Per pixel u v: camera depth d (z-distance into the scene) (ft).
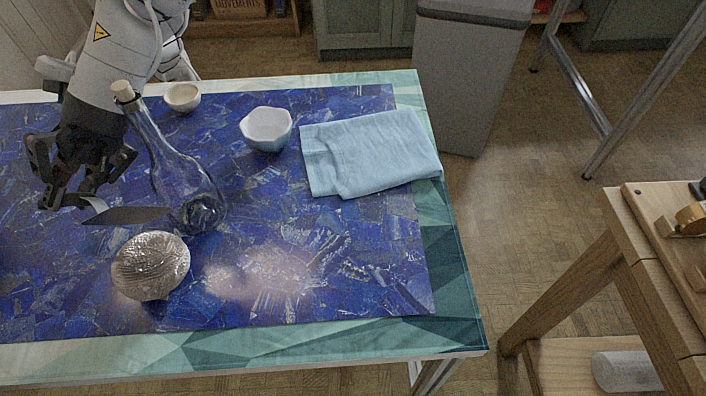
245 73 6.731
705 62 6.702
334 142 2.286
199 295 1.749
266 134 2.316
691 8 6.243
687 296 1.600
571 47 7.044
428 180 2.139
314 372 3.768
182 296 1.748
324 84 2.673
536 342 3.305
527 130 5.757
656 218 1.817
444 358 1.662
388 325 1.657
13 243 1.932
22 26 5.092
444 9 3.890
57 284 1.793
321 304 1.714
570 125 5.806
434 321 1.664
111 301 1.739
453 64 4.341
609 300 4.157
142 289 1.585
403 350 1.594
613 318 4.039
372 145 2.252
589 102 5.024
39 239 1.944
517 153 5.479
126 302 1.735
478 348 1.594
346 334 1.637
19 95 2.656
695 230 1.708
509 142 5.613
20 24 5.062
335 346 1.608
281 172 2.187
